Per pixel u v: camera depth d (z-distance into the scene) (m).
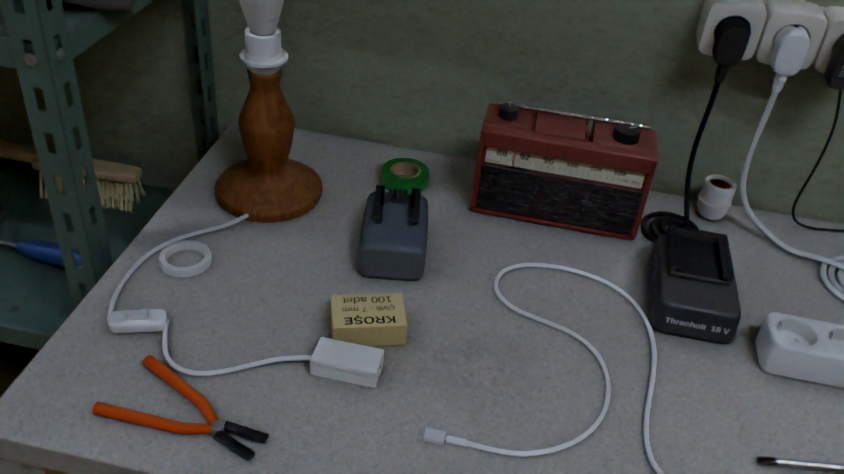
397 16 1.041
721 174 1.078
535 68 1.044
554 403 0.779
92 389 0.748
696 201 1.092
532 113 0.998
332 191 1.042
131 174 1.197
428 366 0.806
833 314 0.922
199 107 1.178
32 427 0.708
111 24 0.861
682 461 0.735
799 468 0.739
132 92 1.194
